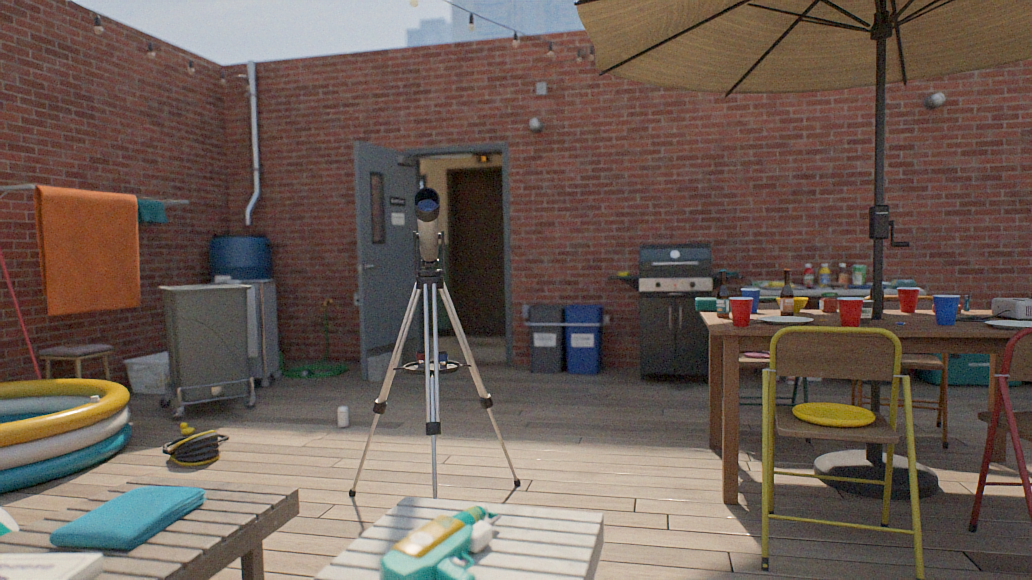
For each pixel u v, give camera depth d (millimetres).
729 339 2617
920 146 5166
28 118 4493
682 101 5552
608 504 2688
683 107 5554
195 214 6128
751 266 5518
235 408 4525
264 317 5212
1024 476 2023
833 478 2384
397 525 1765
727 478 2656
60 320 4733
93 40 5016
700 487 2858
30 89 4508
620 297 5786
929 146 5151
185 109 6001
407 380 5420
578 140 5774
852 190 5300
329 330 6455
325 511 2672
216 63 6425
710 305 3334
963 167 5108
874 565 2123
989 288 5125
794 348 2287
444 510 1862
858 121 5255
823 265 5245
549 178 5855
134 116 5413
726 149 5499
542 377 5438
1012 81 4991
